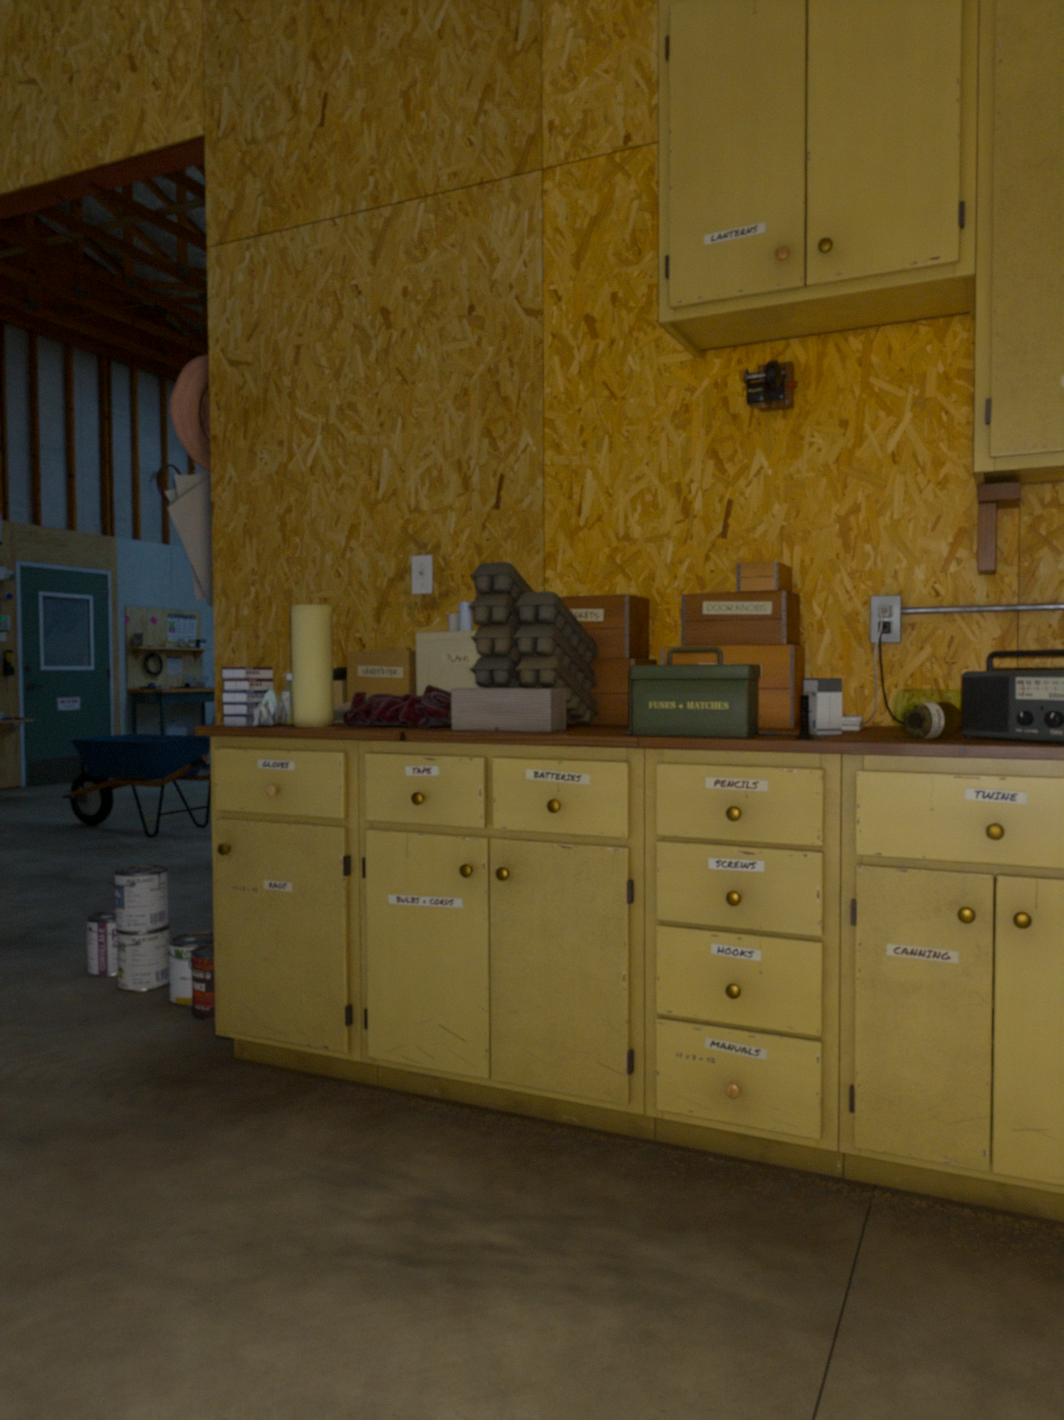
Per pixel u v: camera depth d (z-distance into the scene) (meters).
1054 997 1.843
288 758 2.551
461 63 2.943
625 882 2.183
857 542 2.533
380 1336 1.608
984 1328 1.620
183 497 3.307
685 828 2.123
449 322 2.993
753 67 2.276
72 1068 2.707
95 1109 2.451
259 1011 2.621
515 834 2.313
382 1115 2.410
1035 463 2.087
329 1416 1.435
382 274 3.083
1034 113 2.046
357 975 2.512
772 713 2.461
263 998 2.614
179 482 3.300
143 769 6.515
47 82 3.639
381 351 3.095
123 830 6.824
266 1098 2.510
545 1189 2.062
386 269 3.077
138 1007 3.200
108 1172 2.141
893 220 2.165
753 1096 2.084
